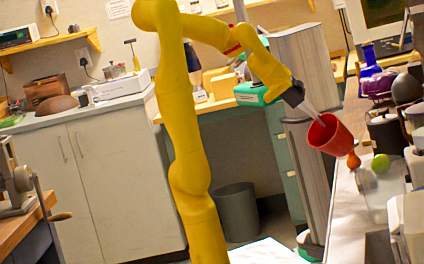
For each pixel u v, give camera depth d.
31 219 4.634
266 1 6.399
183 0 6.687
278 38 5.334
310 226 5.546
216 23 3.153
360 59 6.093
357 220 3.106
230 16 6.678
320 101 5.412
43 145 6.287
